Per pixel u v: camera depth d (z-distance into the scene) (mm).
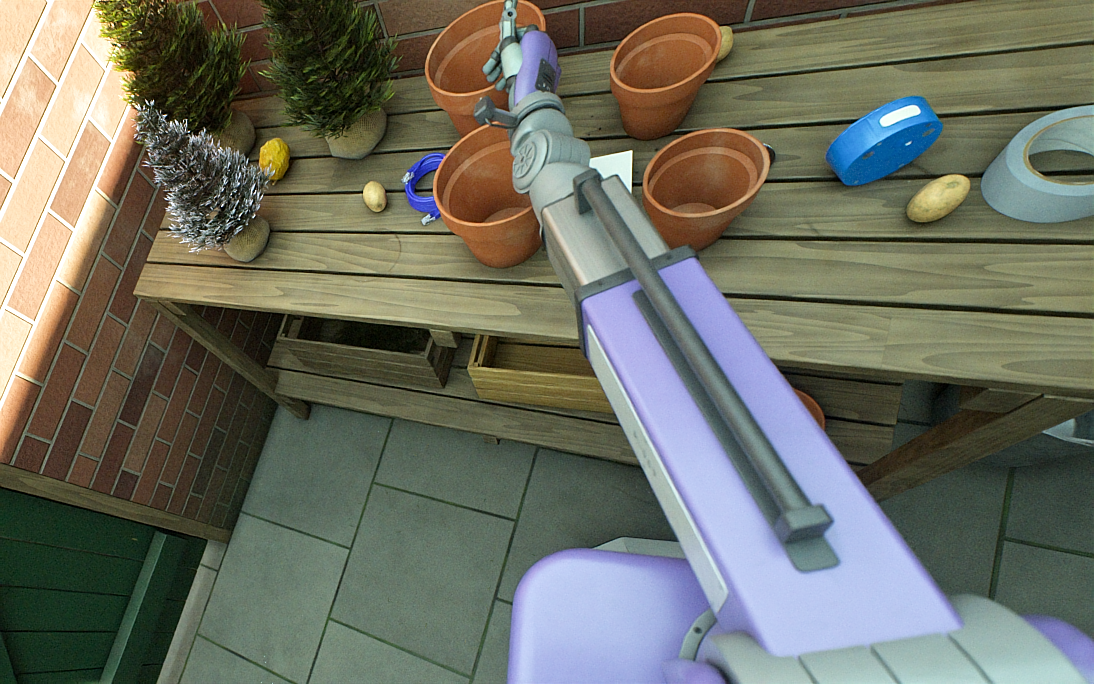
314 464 1894
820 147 728
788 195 729
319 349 1500
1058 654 274
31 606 1380
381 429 1819
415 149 1026
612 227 484
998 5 685
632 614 506
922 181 670
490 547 1568
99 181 1226
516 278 865
